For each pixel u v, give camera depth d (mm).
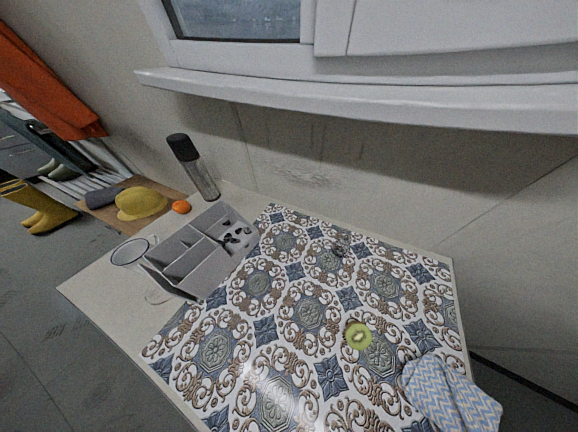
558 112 195
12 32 718
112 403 849
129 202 984
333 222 611
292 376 342
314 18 284
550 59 224
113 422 812
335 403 319
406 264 492
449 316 406
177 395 336
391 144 361
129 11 438
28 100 798
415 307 418
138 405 838
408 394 314
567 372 650
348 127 375
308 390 330
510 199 343
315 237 565
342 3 247
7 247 1469
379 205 486
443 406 295
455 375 306
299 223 609
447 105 223
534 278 441
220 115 526
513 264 438
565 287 426
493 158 310
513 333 628
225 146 619
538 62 228
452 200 388
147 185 1270
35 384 915
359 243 544
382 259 504
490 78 249
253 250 538
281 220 621
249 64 377
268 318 409
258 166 611
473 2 208
